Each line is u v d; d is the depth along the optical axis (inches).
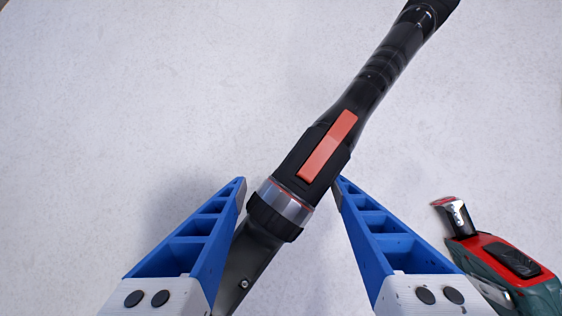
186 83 10.96
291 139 10.14
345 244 9.25
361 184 9.61
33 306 9.66
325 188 4.35
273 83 10.66
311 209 4.25
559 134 9.43
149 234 9.85
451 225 9.11
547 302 6.05
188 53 11.23
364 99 4.44
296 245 9.37
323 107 10.30
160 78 11.09
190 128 10.55
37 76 11.58
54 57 11.71
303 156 4.18
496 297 6.94
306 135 4.45
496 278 6.93
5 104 11.43
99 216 10.13
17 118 11.24
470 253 7.69
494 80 9.99
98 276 9.69
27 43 11.96
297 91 10.51
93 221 10.11
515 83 9.90
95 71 11.40
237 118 10.48
